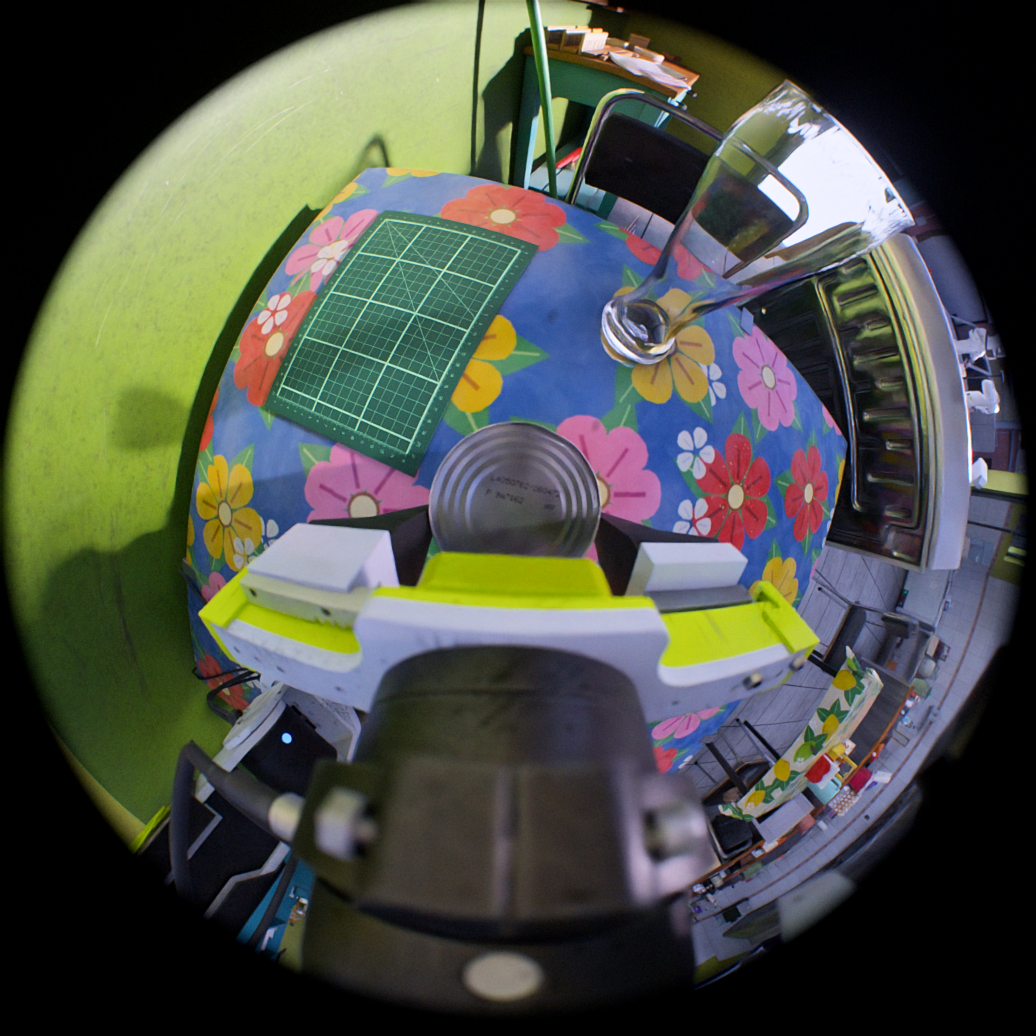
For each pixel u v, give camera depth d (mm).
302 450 210
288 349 193
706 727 285
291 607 57
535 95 214
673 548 81
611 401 221
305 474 213
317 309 190
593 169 253
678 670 53
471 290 199
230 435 200
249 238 151
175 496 227
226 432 199
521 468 123
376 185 170
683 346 218
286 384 198
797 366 478
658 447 228
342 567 66
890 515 269
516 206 189
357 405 207
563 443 123
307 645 53
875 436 290
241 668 229
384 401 208
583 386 218
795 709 1373
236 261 158
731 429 230
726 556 76
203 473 201
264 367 195
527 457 123
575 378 217
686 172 190
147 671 159
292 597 55
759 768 798
